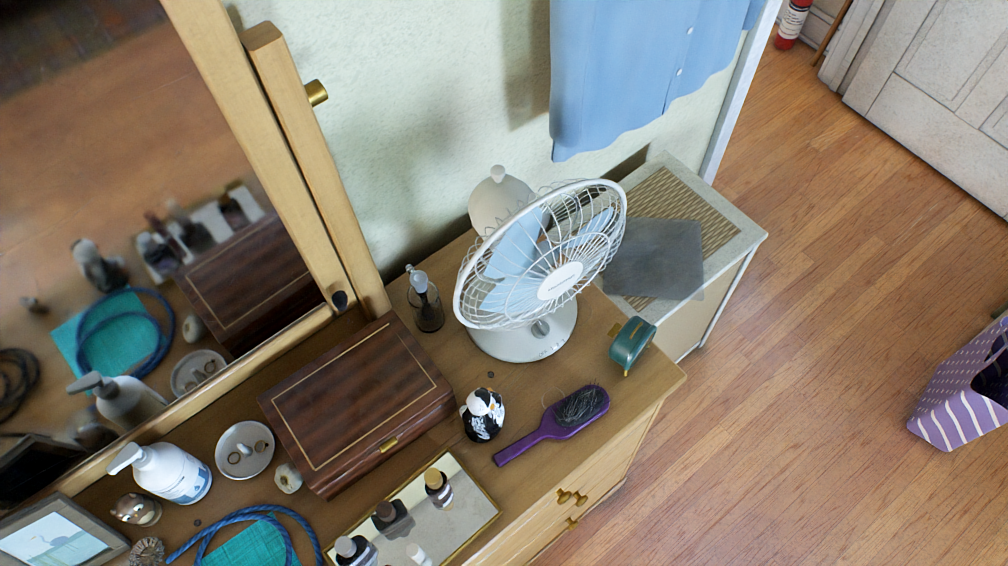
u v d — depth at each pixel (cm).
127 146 68.8
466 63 104.6
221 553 104.7
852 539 179.8
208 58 67.0
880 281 217.3
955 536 179.3
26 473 93.2
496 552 124.1
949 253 221.6
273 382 118.5
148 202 75.2
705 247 152.6
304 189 88.9
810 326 210.4
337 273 106.9
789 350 206.7
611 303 124.1
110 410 95.5
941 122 225.3
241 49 68.9
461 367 118.8
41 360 80.9
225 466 110.6
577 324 122.2
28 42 56.2
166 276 84.7
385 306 122.3
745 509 184.4
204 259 87.0
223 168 78.8
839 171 239.2
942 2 204.2
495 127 121.6
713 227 155.1
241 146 77.8
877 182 236.4
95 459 100.5
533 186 146.0
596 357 119.0
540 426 111.9
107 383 91.3
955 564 176.0
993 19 194.6
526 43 110.7
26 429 87.3
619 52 105.8
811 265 220.9
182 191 77.2
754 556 178.5
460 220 136.1
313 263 101.1
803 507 184.2
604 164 161.2
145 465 95.4
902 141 241.6
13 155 61.9
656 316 144.7
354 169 104.9
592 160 155.7
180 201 78.0
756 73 263.4
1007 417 163.4
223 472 109.2
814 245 224.6
